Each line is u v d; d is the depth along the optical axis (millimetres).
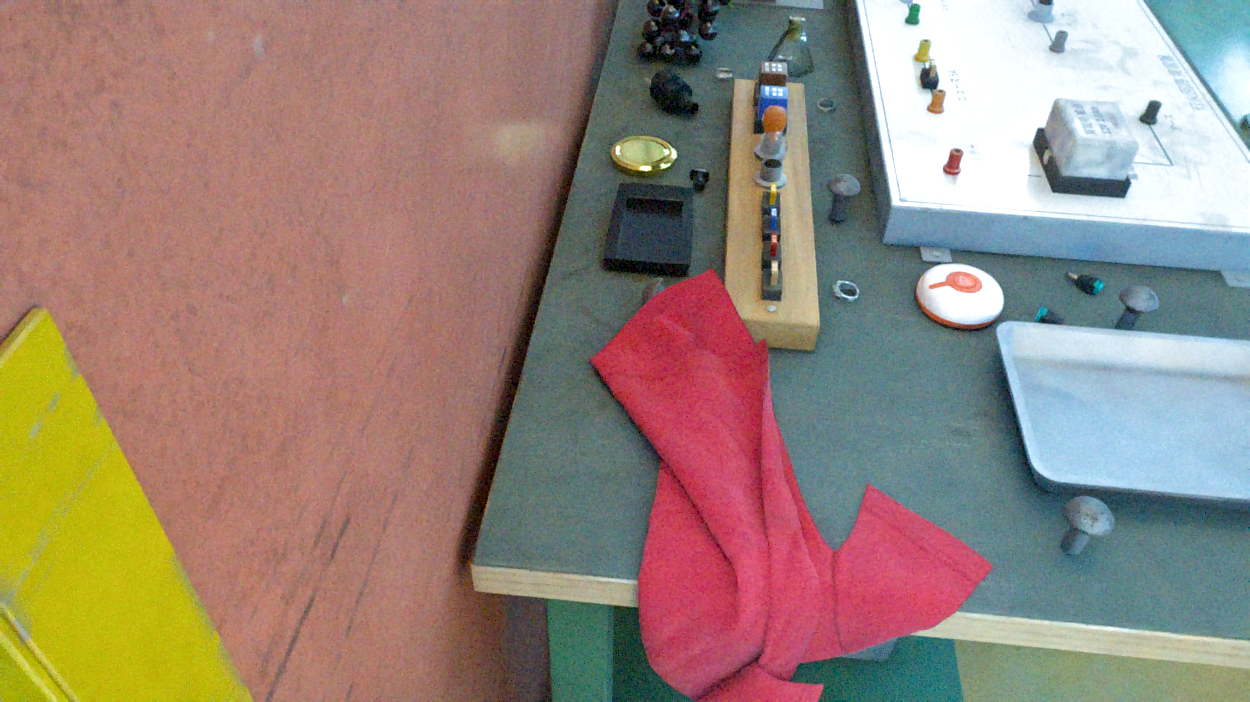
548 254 942
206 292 283
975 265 890
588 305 831
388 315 457
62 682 225
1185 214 881
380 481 467
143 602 257
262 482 333
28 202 205
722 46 1207
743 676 658
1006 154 950
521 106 740
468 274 613
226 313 297
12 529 203
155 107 249
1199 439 734
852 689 1231
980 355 799
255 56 301
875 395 761
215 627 308
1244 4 3367
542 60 814
